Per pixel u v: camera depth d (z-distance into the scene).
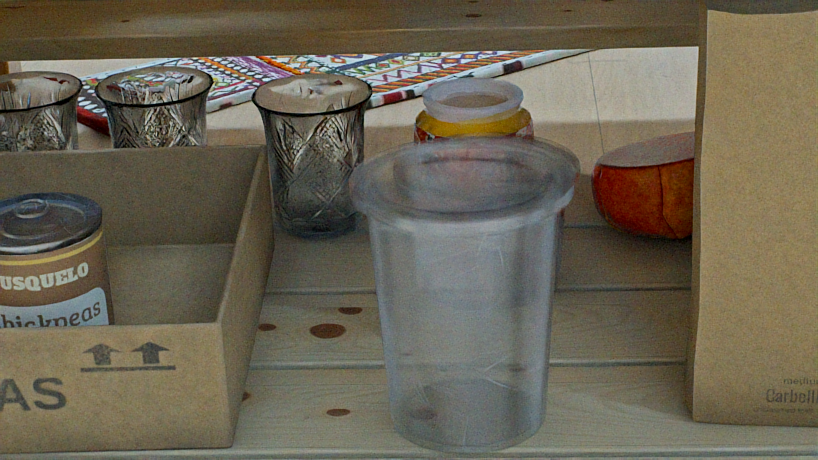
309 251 1.120
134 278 1.083
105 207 1.115
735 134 0.825
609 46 1.325
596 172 1.111
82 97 2.093
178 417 0.884
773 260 0.848
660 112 1.996
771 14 0.797
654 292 1.044
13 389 0.878
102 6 1.422
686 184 1.067
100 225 0.900
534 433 0.895
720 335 0.872
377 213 1.175
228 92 2.089
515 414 0.914
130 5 1.422
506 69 2.144
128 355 0.870
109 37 1.343
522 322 1.013
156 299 1.053
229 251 1.116
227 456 0.890
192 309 1.038
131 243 1.126
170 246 1.126
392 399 0.934
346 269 1.092
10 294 0.878
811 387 0.877
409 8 1.382
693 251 0.910
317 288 1.068
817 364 0.871
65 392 0.879
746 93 0.815
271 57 2.212
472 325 1.012
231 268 0.923
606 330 1.000
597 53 2.211
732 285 0.859
